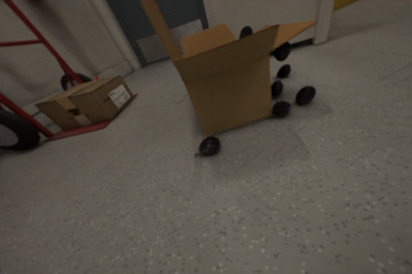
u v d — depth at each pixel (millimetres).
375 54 558
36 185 497
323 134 345
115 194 375
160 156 442
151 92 997
